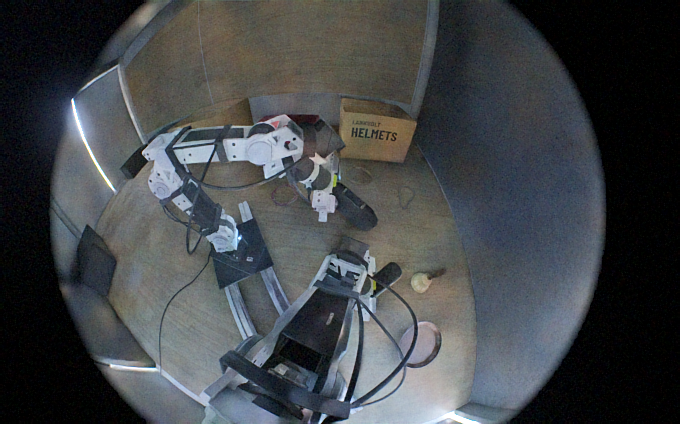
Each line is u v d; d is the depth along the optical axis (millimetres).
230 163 944
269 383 54
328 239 627
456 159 677
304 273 541
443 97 693
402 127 768
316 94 1075
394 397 246
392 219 691
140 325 254
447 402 164
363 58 792
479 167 504
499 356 160
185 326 350
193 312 395
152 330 273
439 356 320
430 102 862
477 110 441
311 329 131
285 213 699
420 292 485
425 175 905
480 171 500
